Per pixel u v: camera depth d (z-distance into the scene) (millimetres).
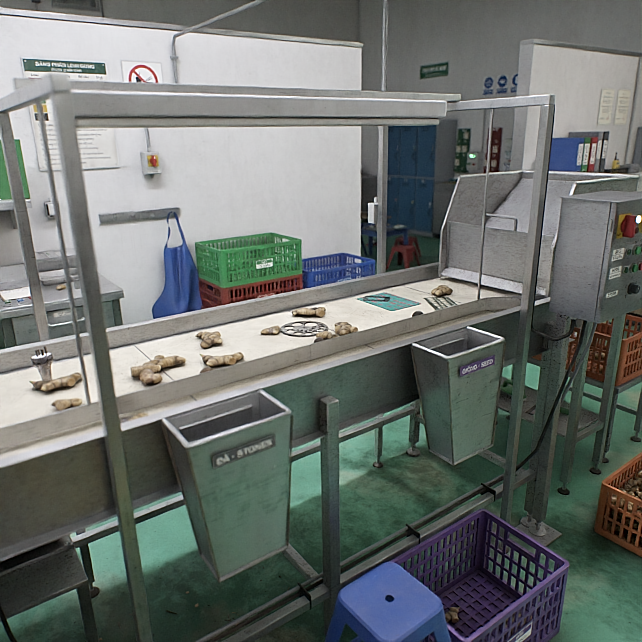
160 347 1797
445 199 8519
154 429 1242
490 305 2084
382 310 2131
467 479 2658
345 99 1634
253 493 1217
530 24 7347
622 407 2987
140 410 1380
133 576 1229
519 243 2220
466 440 1634
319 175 4126
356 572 1739
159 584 2068
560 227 1795
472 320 1809
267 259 3547
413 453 2859
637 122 5112
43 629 1887
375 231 6809
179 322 1914
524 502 2485
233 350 1759
